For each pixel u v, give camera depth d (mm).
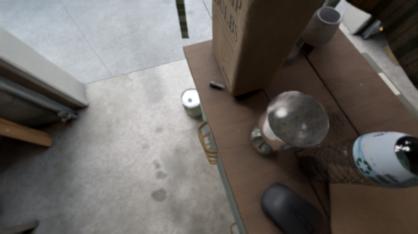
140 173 1112
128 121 1249
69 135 1204
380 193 286
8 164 1126
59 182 1087
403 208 278
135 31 1589
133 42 1538
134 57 1473
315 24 363
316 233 271
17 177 1096
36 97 992
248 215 279
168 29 1603
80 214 1020
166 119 1258
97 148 1171
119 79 1386
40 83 957
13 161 1133
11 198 1049
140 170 1119
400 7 251
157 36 1568
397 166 145
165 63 1452
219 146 322
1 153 1152
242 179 300
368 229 269
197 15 1679
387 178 154
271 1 165
